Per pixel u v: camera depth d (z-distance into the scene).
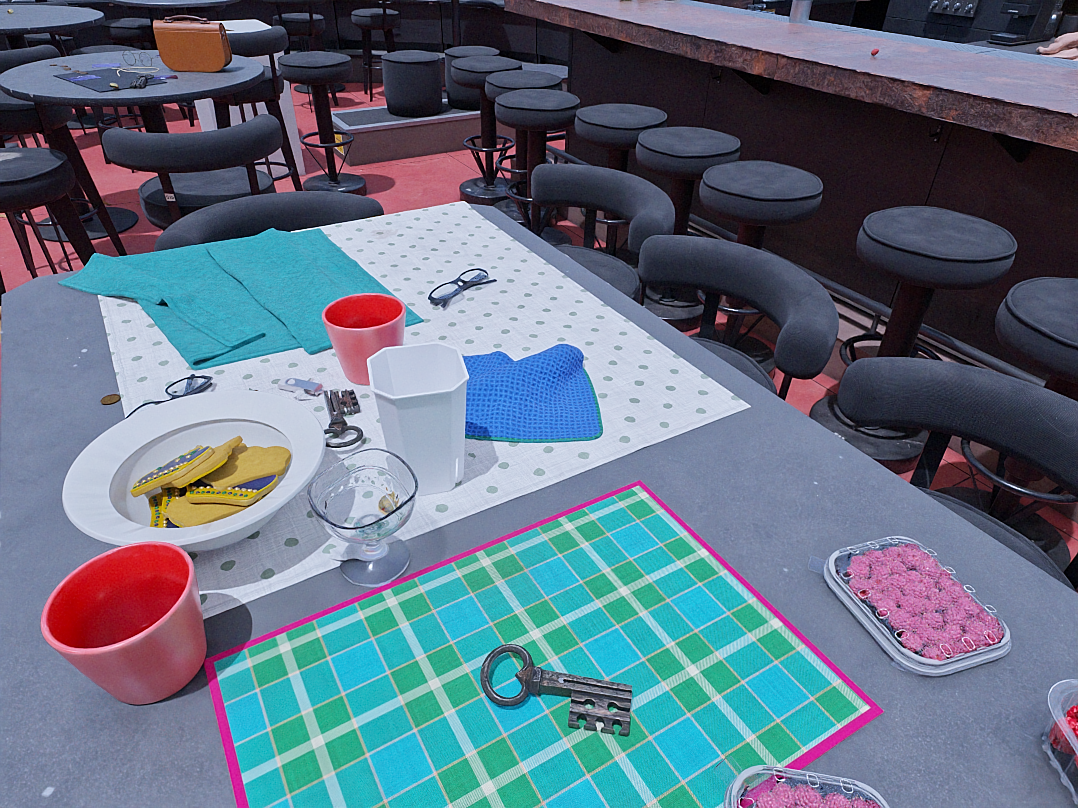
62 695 0.605
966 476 2.414
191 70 2.603
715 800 0.537
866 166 2.783
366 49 6.568
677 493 0.815
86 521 0.649
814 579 0.715
